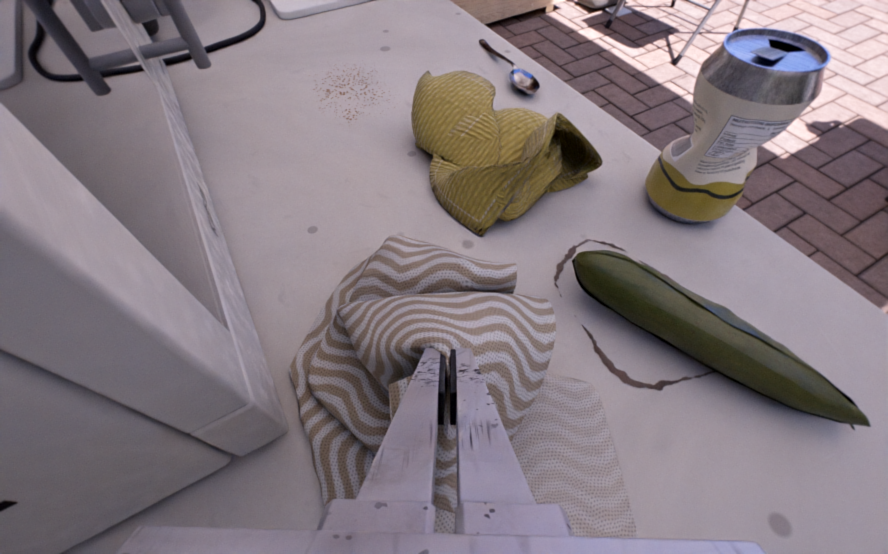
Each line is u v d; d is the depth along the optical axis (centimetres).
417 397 11.9
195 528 5.8
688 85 175.9
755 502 20.7
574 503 20.6
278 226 31.8
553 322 21.1
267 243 30.8
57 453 13.3
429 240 30.8
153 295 12.4
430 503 7.7
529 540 5.7
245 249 30.5
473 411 11.2
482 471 8.8
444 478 15.9
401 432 10.2
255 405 17.7
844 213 132.1
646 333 26.2
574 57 191.0
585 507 20.5
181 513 20.6
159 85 32.4
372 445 20.6
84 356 11.0
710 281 28.4
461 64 45.4
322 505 20.8
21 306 9.1
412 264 22.2
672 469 21.6
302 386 23.7
